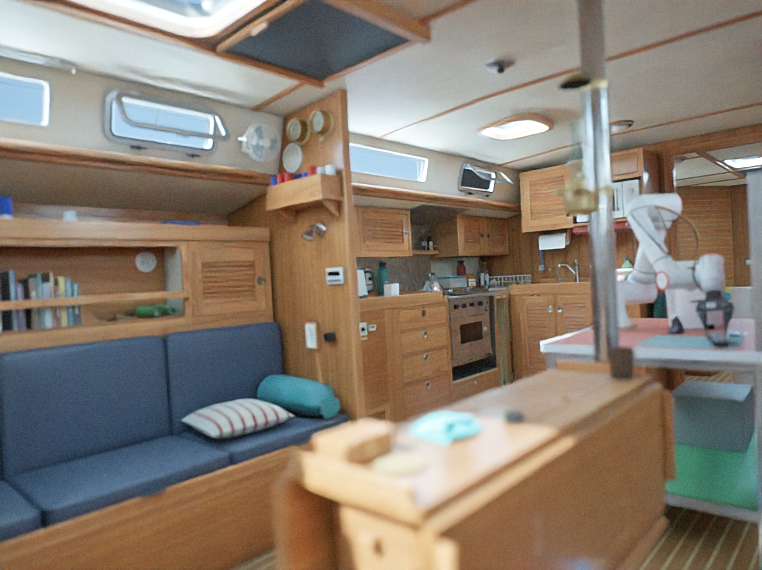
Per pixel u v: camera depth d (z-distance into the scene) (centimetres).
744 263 621.5
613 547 119.9
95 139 213.4
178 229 247.2
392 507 76.7
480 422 114.3
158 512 178.5
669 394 148.0
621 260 425.6
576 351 209.1
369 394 310.1
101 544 165.2
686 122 347.5
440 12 181.9
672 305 245.6
